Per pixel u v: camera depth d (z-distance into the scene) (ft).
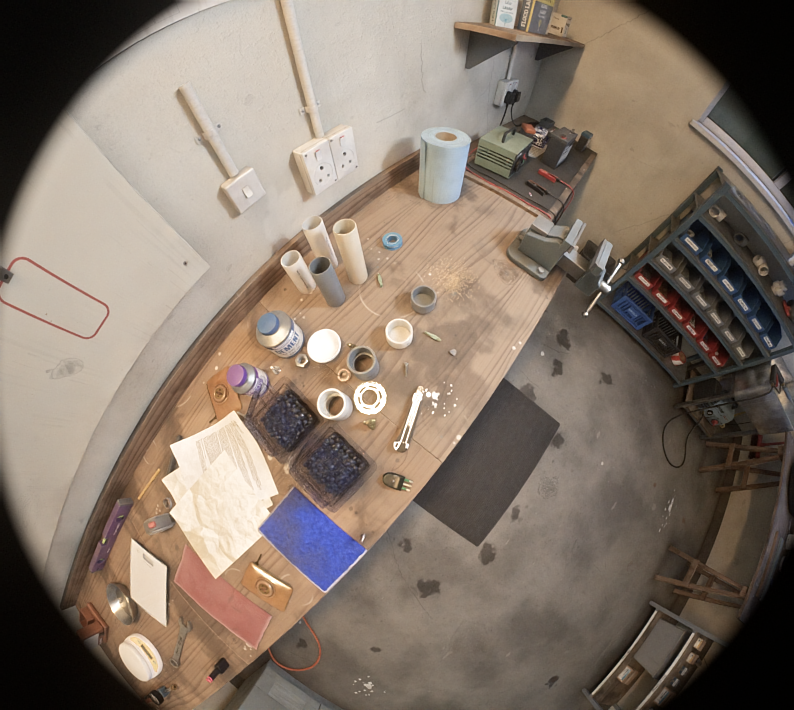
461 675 3.028
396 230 2.225
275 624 1.262
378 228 2.234
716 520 3.468
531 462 4.366
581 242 5.073
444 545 3.965
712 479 3.947
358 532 1.521
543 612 3.432
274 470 1.631
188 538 1.420
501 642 3.266
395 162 2.253
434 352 1.883
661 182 2.697
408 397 1.790
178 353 1.599
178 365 1.615
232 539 1.454
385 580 3.761
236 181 1.137
